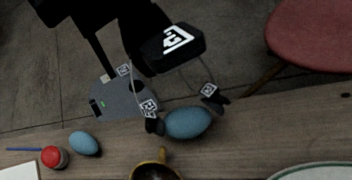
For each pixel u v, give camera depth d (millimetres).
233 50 945
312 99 310
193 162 374
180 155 389
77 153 520
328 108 298
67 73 1508
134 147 442
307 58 503
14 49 2003
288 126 316
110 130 485
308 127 304
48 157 501
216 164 354
